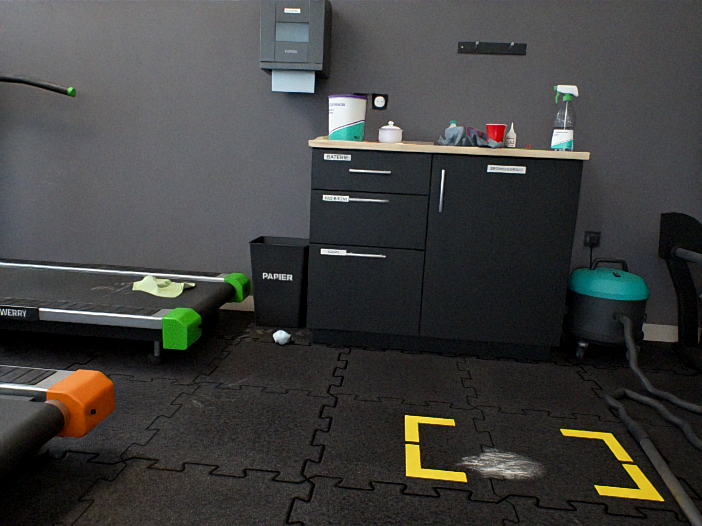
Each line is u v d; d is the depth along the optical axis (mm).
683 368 2248
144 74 2615
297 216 2676
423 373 2055
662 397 1903
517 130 2499
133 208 2750
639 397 1868
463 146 2205
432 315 2212
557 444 1563
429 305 2205
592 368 2196
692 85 2392
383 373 2035
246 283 2615
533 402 1842
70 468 1328
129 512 1176
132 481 1288
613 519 1233
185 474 1326
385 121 2548
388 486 1318
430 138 2543
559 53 2419
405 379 1988
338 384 1913
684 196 2484
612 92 2429
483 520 1207
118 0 2560
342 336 2330
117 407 1659
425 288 2193
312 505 1230
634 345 2022
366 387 1899
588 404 1848
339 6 2470
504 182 2083
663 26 2358
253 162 2646
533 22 2405
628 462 1483
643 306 2220
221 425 1579
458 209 2120
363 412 1706
